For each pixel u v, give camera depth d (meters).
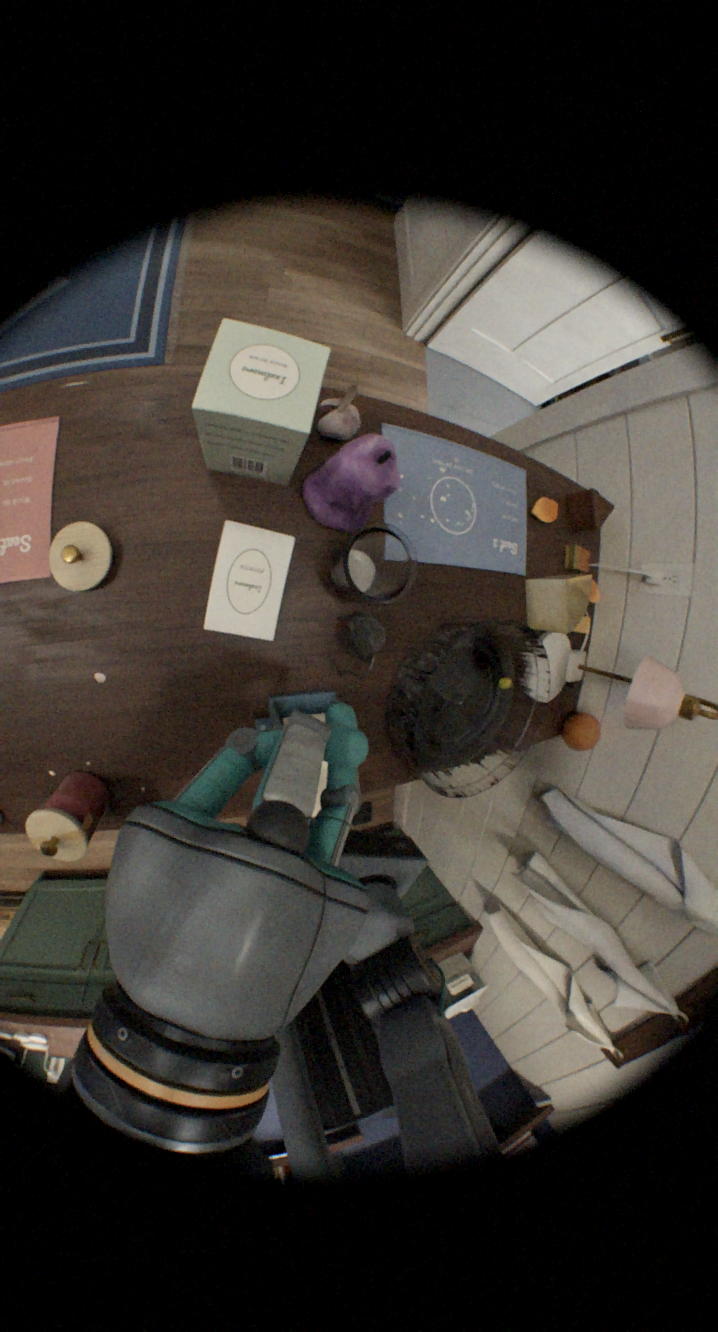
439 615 0.428
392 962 0.331
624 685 0.522
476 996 0.792
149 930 0.053
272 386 0.174
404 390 1.075
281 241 0.613
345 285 0.794
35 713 0.276
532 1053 0.600
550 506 0.433
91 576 0.254
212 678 0.347
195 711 0.351
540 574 0.478
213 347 0.147
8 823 0.287
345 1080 0.252
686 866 0.328
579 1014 0.447
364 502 0.268
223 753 0.131
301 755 0.098
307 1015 0.352
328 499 0.284
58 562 0.235
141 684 0.319
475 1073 0.681
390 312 0.903
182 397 0.235
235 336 0.148
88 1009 0.569
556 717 0.621
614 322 0.532
